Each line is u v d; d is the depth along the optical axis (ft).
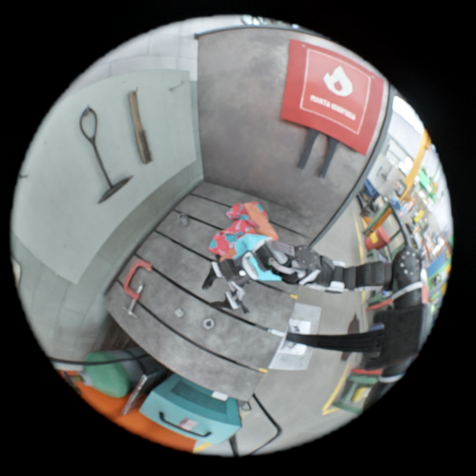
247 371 0.879
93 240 0.946
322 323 3.256
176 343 1.021
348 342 0.651
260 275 1.492
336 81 0.389
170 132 1.324
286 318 1.214
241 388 0.747
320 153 1.366
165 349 0.961
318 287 0.907
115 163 0.897
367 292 3.649
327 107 0.749
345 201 1.616
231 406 0.859
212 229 1.863
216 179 2.620
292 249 0.888
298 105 0.916
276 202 2.407
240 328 1.165
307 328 2.032
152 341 0.988
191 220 1.946
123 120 0.685
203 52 0.553
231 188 2.641
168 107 1.033
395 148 6.184
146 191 1.476
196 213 2.029
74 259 0.719
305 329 2.025
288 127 1.313
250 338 1.101
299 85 0.689
